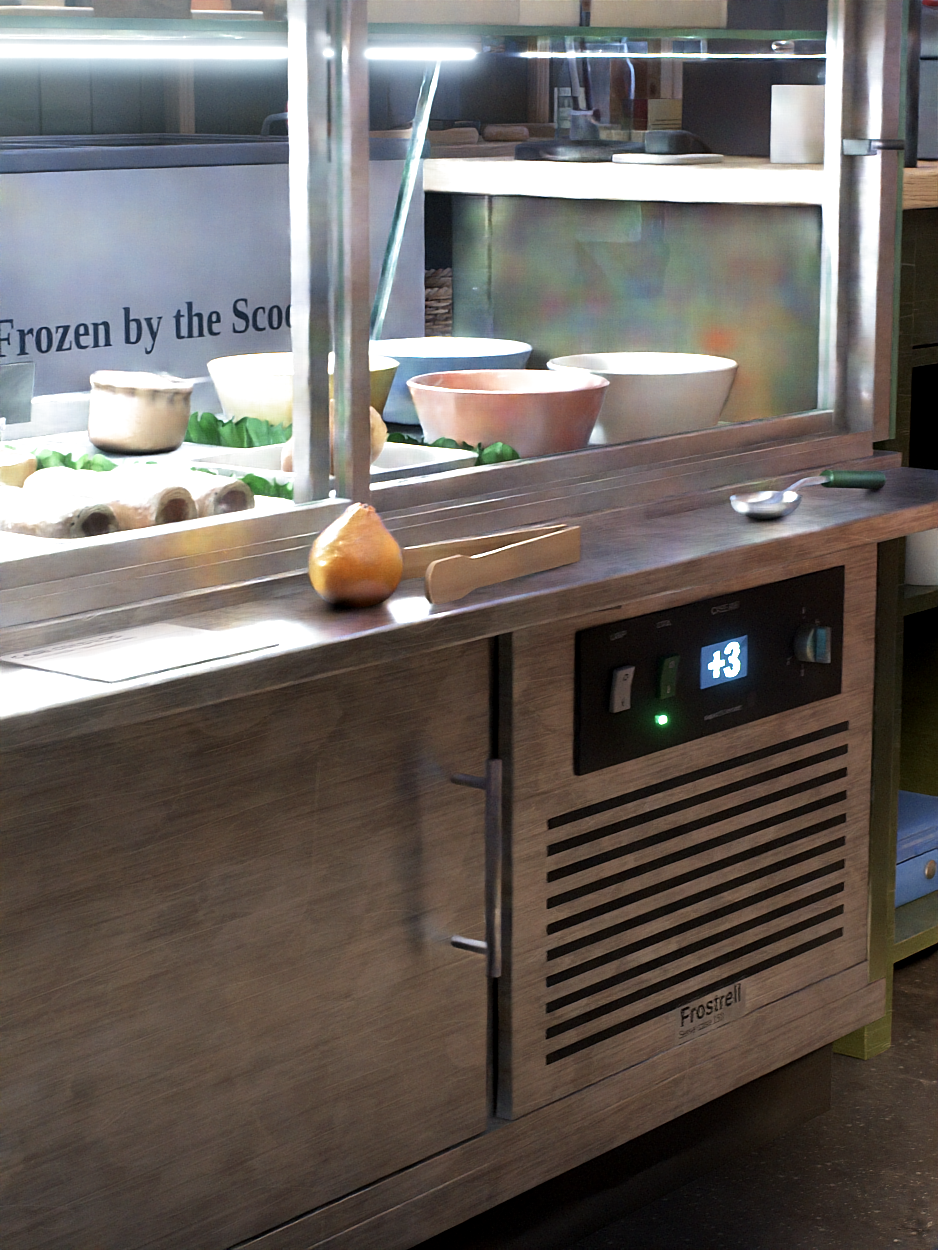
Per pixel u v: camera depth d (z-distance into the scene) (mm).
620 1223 2501
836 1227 2494
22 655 1776
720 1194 2566
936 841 3084
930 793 3293
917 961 3235
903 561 2843
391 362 2633
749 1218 2513
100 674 1721
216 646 1804
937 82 2982
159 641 1820
